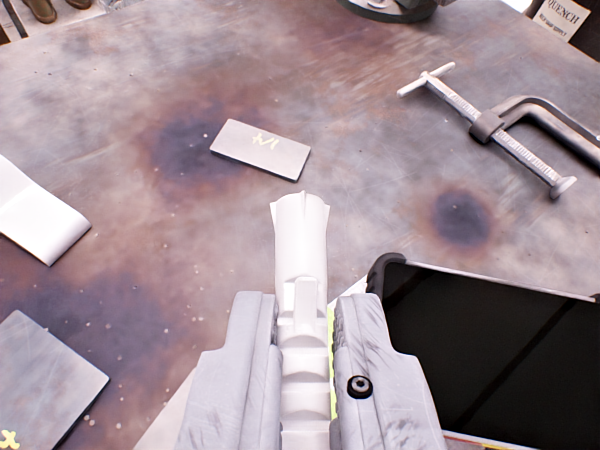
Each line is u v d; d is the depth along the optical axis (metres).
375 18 0.575
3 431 0.276
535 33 0.605
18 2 1.871
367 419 0.067
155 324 0.330
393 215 0.410
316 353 0.100
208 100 0.465
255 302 0.096
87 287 0.340
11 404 0.285
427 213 0.416
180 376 0.312
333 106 0.481
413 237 0.399
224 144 0.426
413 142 0.465
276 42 0.531
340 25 0.565
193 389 0.072
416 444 0.063
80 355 0.312
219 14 0.549
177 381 0.310
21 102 0.435
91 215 0.375
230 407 0.068
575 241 0.417
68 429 0.282
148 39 0.508
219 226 0.383
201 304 0.343
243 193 0.405
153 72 0.479
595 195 0.452
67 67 0.469
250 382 0.074
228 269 0.362
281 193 0.410
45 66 0.466
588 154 0.460
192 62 0.495
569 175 0.464
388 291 0.328
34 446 0.274
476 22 0.604
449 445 0.306
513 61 0.564
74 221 0.353
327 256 0.379
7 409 0.284
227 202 0.397
